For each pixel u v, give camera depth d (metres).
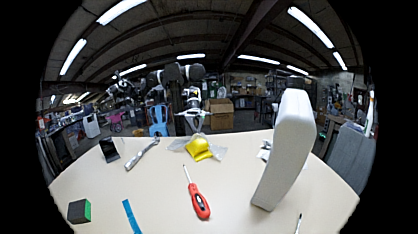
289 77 0.130
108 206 0.095
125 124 3.938
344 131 0.162
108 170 0.219
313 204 0.070
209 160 0.325
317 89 3.139
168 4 0.852
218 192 0.197
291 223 0.066
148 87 0.575
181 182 0.232
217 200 0.175
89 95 3.930
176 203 0.166
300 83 0.114
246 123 3.053
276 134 0.100
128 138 0.512
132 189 0.180
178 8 1.036
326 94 2.499
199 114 0.395
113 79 3.705
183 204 0.165
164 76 0.521
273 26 1.331
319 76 2.709
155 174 0.254
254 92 4.999
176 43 2.344
